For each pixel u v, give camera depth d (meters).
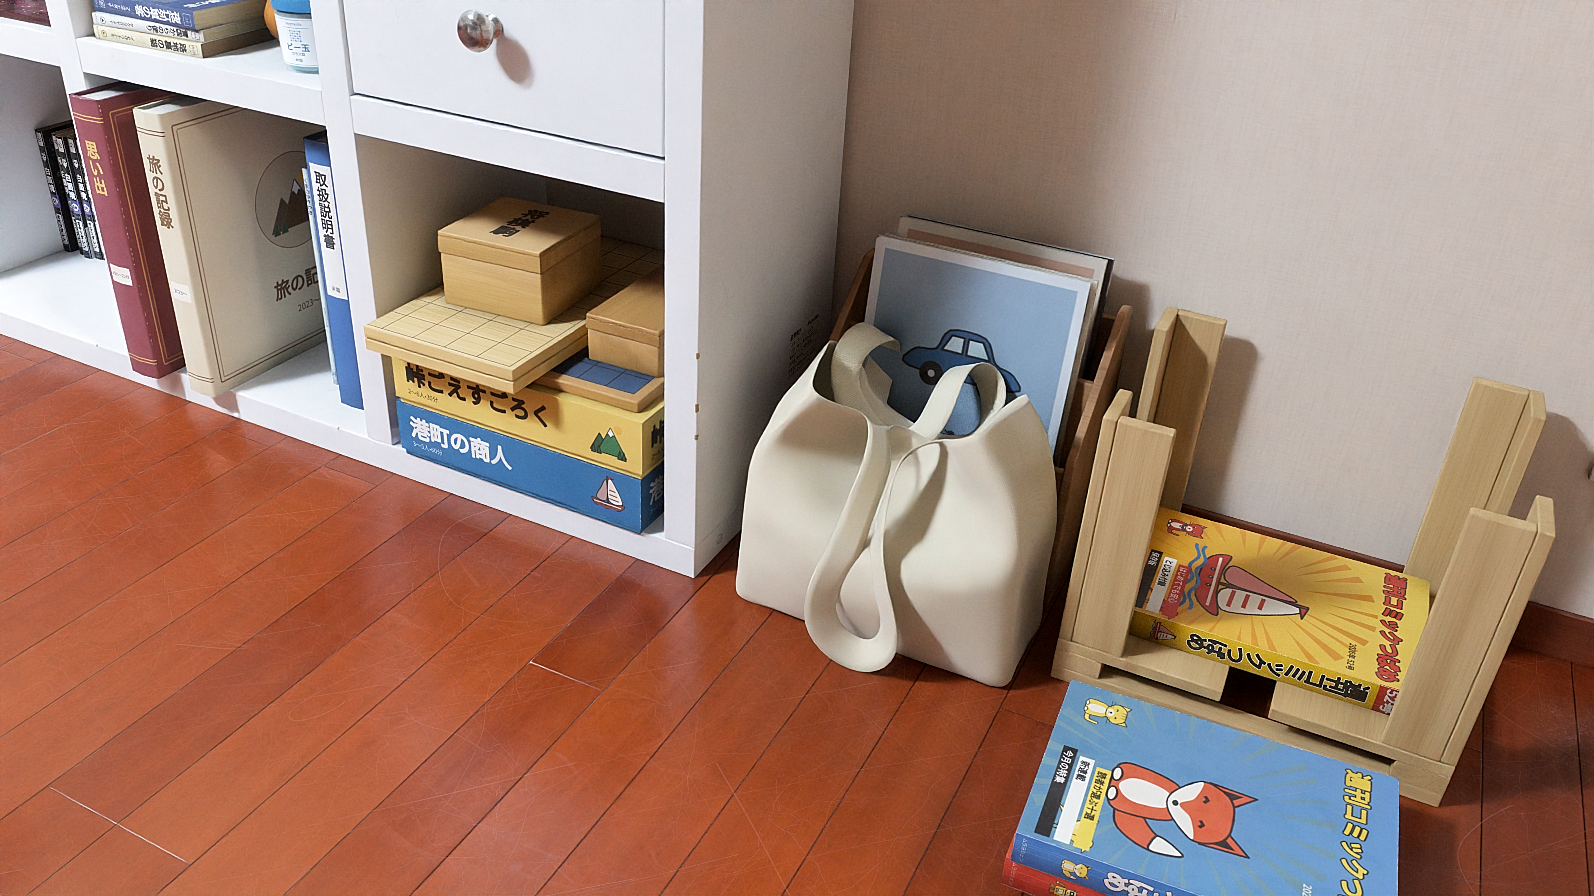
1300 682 1.065
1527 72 1.001
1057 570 1.218
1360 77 1.057
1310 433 1.212
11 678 1.059
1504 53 1.003
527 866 0.920
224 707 1.044
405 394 1.293
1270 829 0.909
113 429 1.415
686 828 0.959
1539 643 1.192
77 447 1.379
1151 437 0.986
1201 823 0.911
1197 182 1.156
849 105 1.277
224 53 1.269
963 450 1.038
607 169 1.065
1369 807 0.933
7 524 1.249
